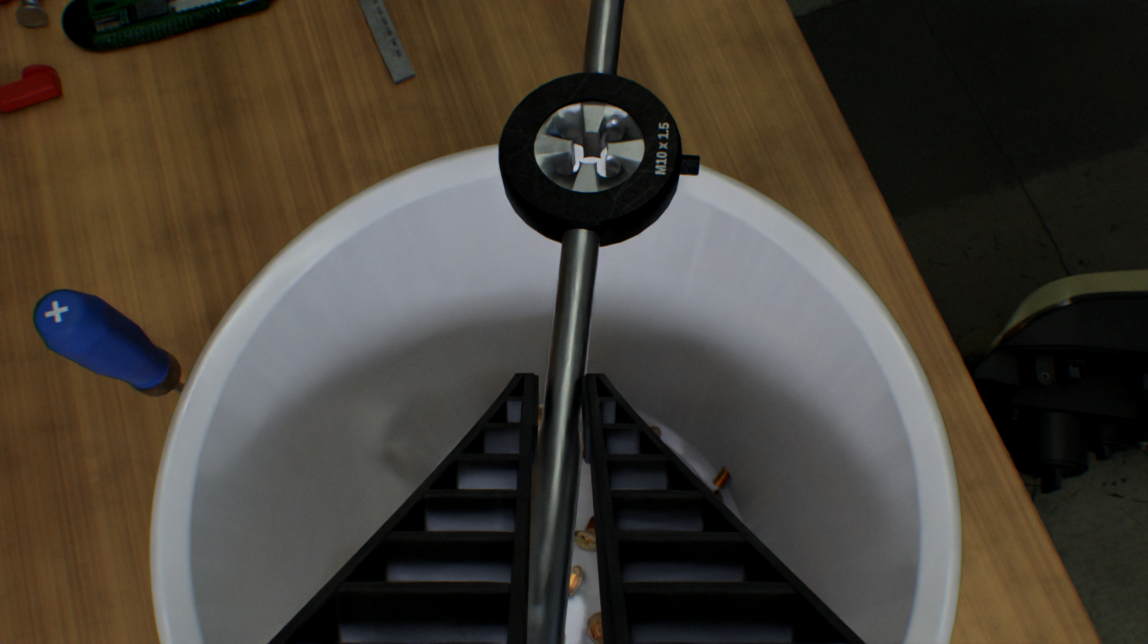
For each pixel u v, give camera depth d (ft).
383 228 1.252
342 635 0.450
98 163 2.238
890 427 1.164
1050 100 5.562
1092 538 4.787
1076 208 5.346
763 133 2.211
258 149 2.237
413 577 0.493
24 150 2.255
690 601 0.447
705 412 1.799
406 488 1.893
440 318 1.534
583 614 1.880
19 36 2.356
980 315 5.167
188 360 2.080
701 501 0.534
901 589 1.111
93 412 2.050
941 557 1.064
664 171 0.762
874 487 1.236
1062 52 5.659
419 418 1.769
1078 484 4.872
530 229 1.376
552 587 0.647
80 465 2.015
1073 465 4.288
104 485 2.000
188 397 1.143
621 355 1.774
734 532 0.496
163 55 2.326
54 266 2.160
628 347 1.731
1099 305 4.175
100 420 2.044
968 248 5.290
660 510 0.535
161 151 2.243
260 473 1.299
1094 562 4.751
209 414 1.152
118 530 1.970
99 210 2.200
